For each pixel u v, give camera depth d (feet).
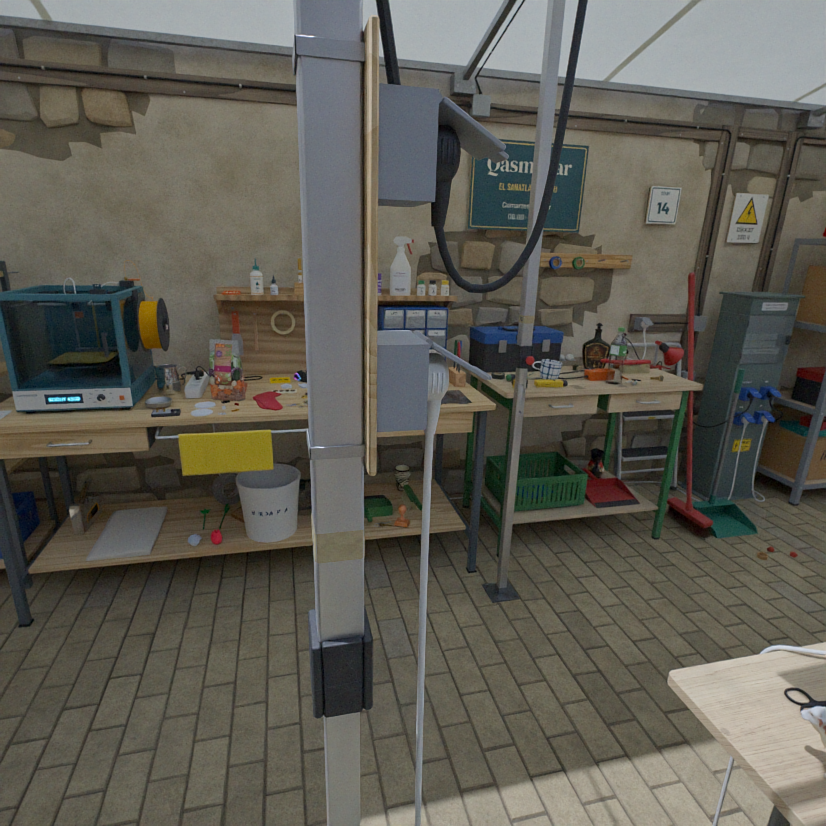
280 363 7.932
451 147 1.164
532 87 8.041
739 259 9.798
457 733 5.108
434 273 8.599
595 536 8.689
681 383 7.814
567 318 9.355
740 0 6.303
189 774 4.664
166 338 6.688
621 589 7.351
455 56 7.329
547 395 7.214
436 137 1.109
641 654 6.172
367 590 7.177
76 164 7.024
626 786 4.647
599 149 8.572
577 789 4.609
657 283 9.563
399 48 7.111
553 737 5.112
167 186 7.335
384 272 8.382
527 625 6.600
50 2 6.057
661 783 4.684
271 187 7.612
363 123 1.118
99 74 6.736
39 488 8.187
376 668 5.863
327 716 1.550
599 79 8.018
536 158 5.501
